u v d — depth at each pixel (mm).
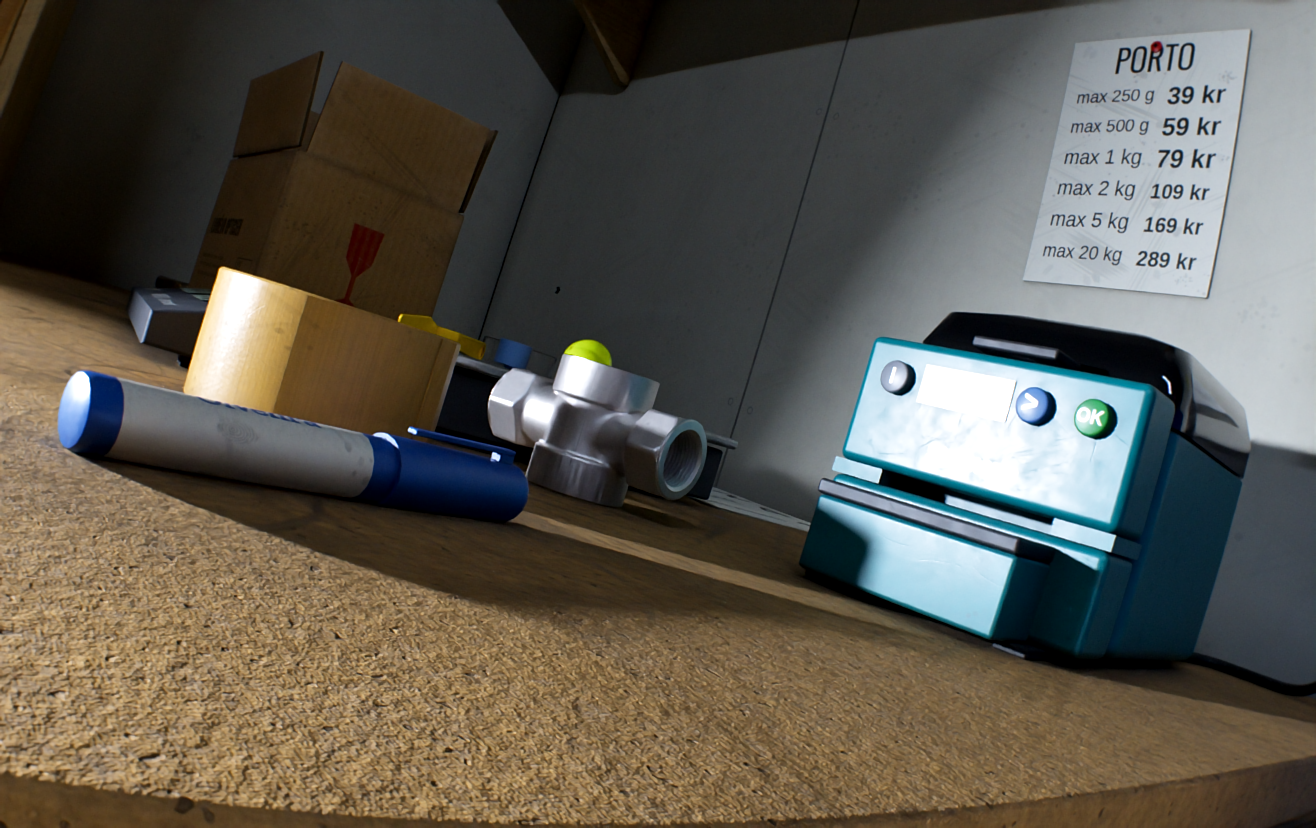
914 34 857
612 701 142
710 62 1119
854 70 912
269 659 111
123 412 180
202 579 132
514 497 279
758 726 150
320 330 312
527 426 447
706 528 466
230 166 866
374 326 319
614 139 1251
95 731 76
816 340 859
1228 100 585
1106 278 637
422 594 170
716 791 115
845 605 331
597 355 572
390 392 327
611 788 107
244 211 780
